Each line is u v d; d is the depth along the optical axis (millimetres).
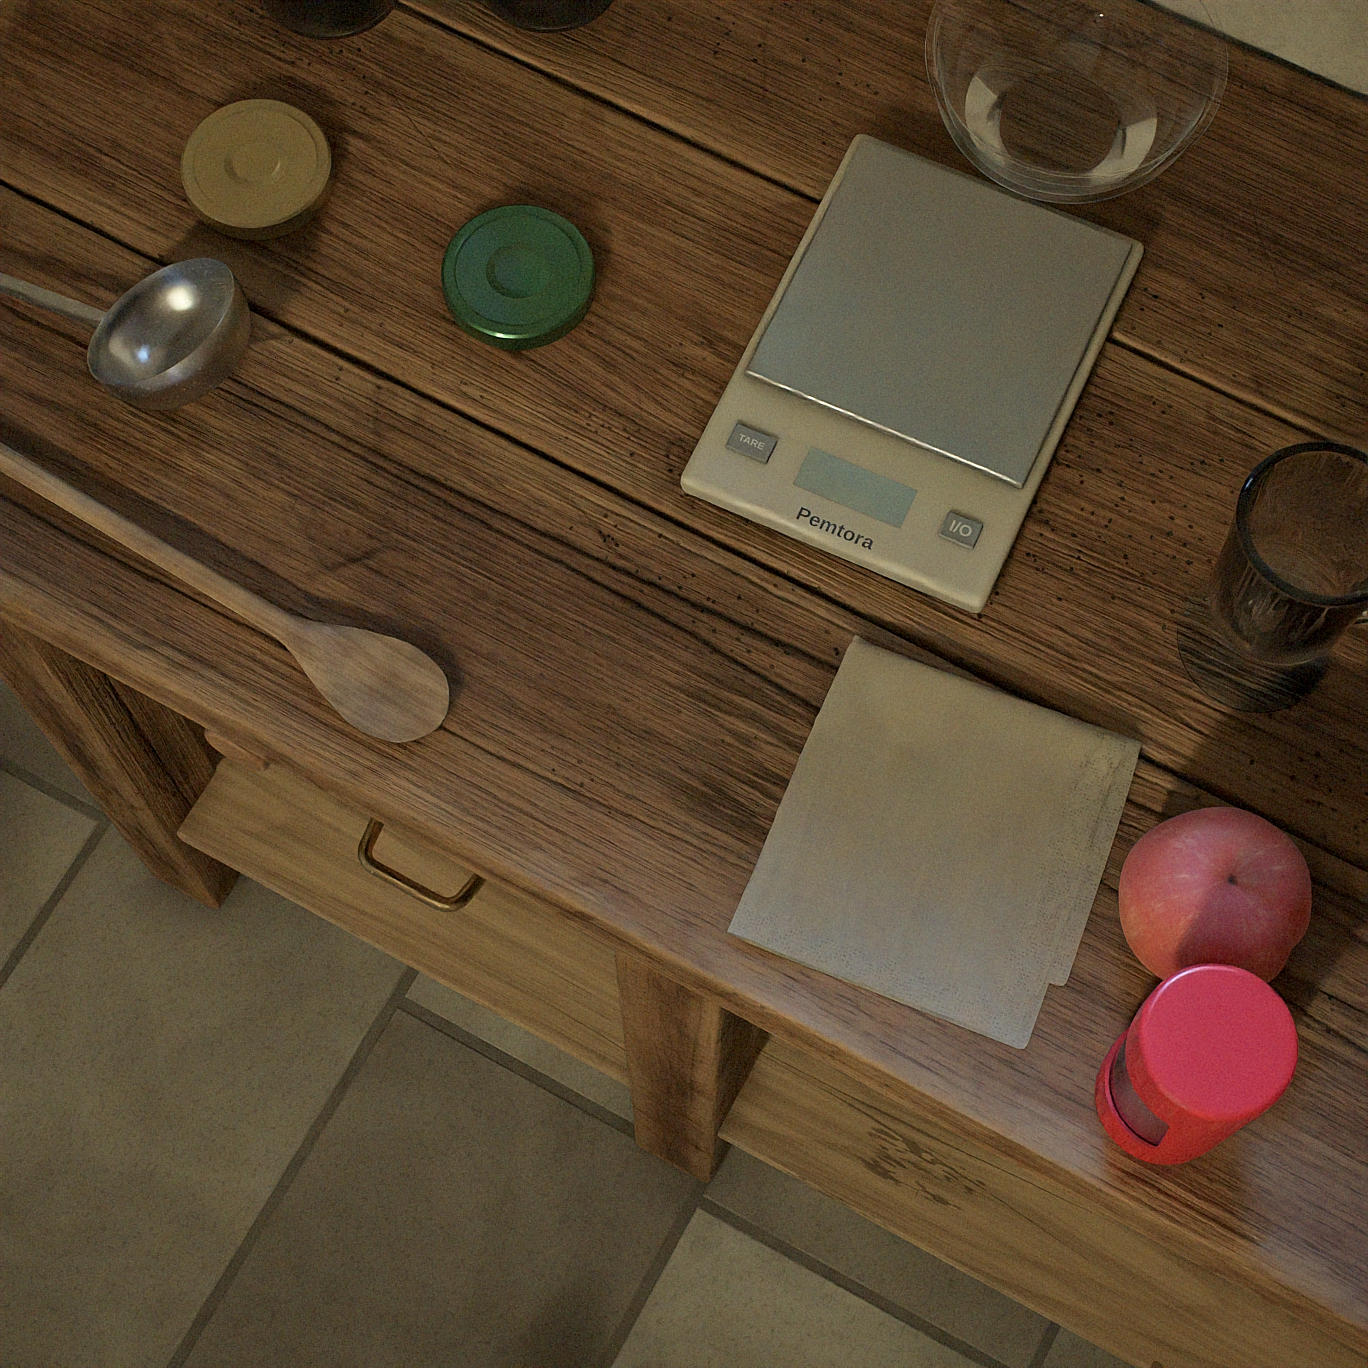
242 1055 1929
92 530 1131
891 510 1115
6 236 1189
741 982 1052
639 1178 1894
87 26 1235
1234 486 1140
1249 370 1163
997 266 1156
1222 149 1208
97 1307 1858
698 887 1068
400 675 1098
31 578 1122
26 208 1195
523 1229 1879
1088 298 1150
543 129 1212
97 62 1227
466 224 1176
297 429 1151
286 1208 1885
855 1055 1042
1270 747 1092
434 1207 1885
